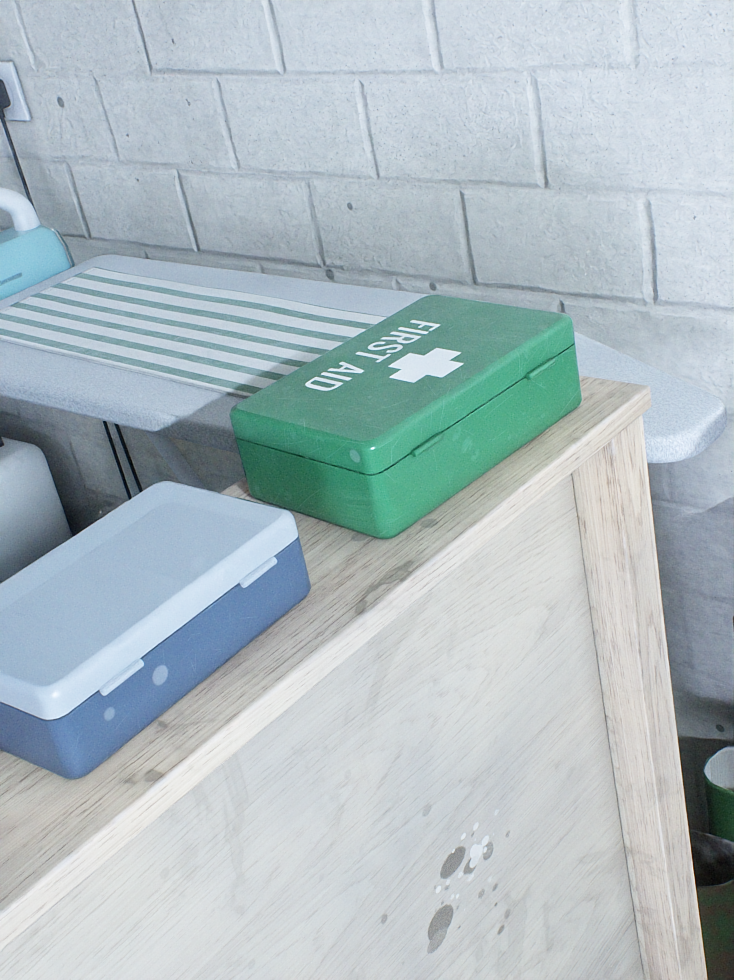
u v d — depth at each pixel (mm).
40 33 2007
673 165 1440
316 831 965
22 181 2170
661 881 1304
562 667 1172
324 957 1000
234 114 1826
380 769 1007
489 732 1107
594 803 1258
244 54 1763
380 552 938
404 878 1056
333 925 1001
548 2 1446
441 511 971
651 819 1270
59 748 770
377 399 972
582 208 1538
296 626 878
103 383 1634
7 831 758
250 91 1787
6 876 727
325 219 1809
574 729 1207
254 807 912
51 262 2051
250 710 811
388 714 1002
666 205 1468
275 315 1717
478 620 1065
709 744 1819
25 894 713
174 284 1890
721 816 1635
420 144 1644
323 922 991
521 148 1553
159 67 1878
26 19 2012
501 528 969
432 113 1611
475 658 1072
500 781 1133
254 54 1751
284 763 926
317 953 993
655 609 1182
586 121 1482
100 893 824
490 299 1689
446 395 958
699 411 1292
